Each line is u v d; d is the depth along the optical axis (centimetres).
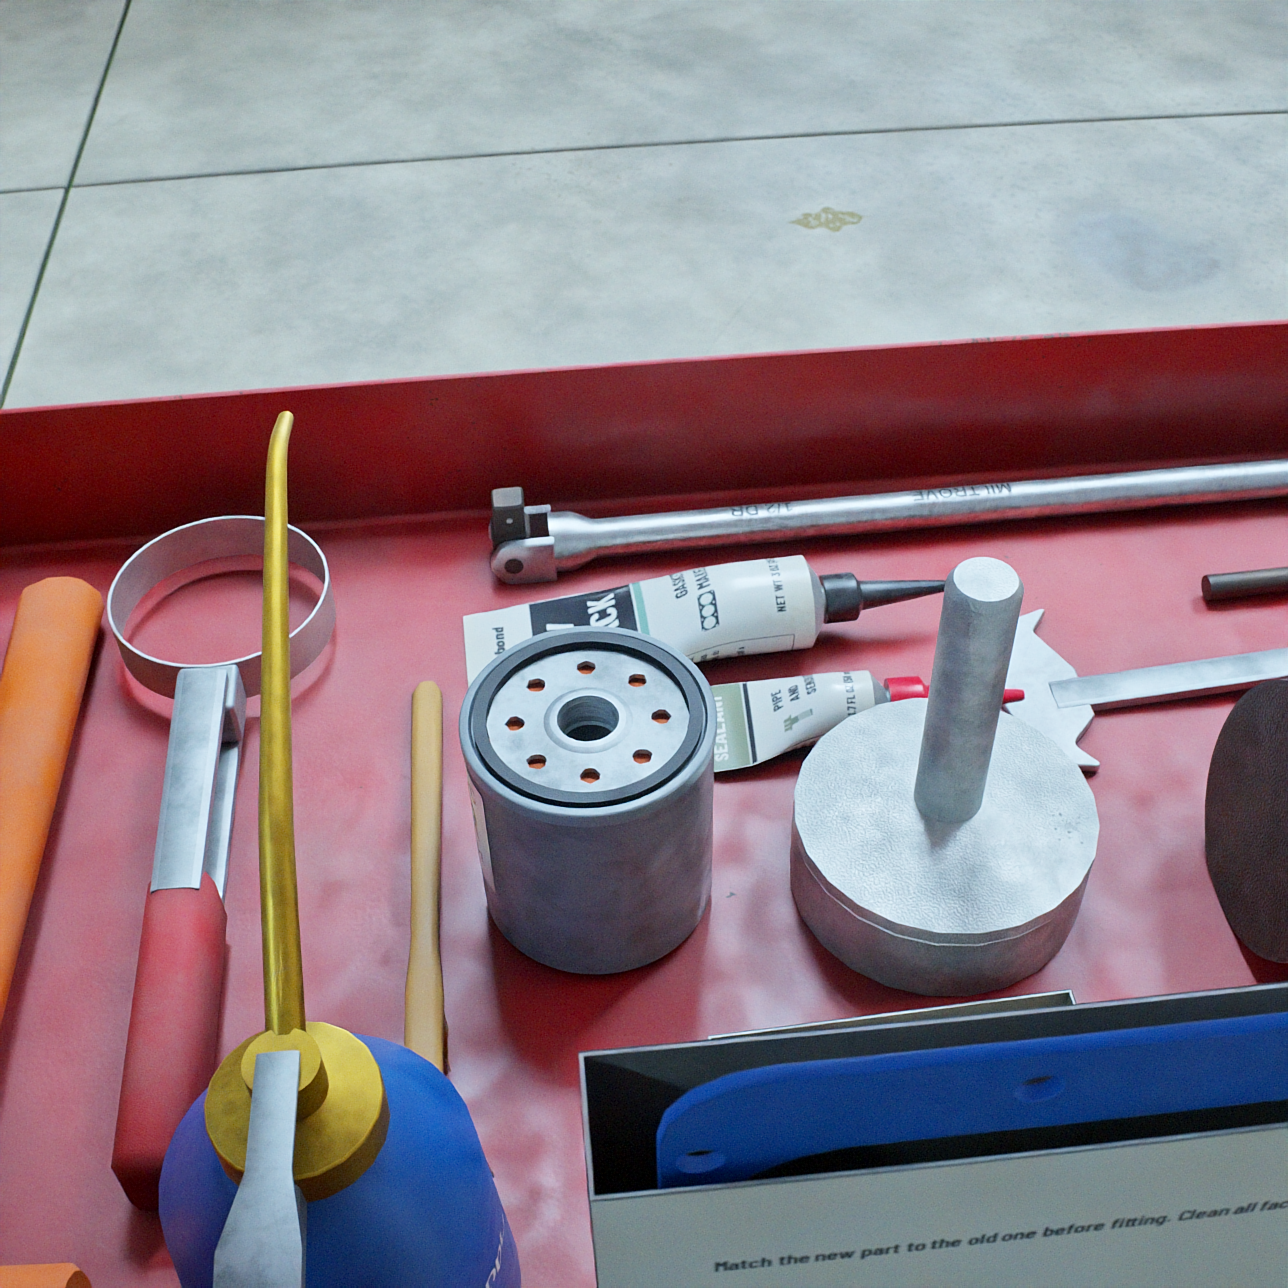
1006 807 52.9
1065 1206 24.9
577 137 116.8
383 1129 38.2
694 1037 51.8
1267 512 69.0
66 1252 46.9
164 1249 47.0
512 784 47.8
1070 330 99.1
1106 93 120.6
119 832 57.9
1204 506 69.3
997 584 46.1
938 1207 24.4
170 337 100.2
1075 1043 22.1
